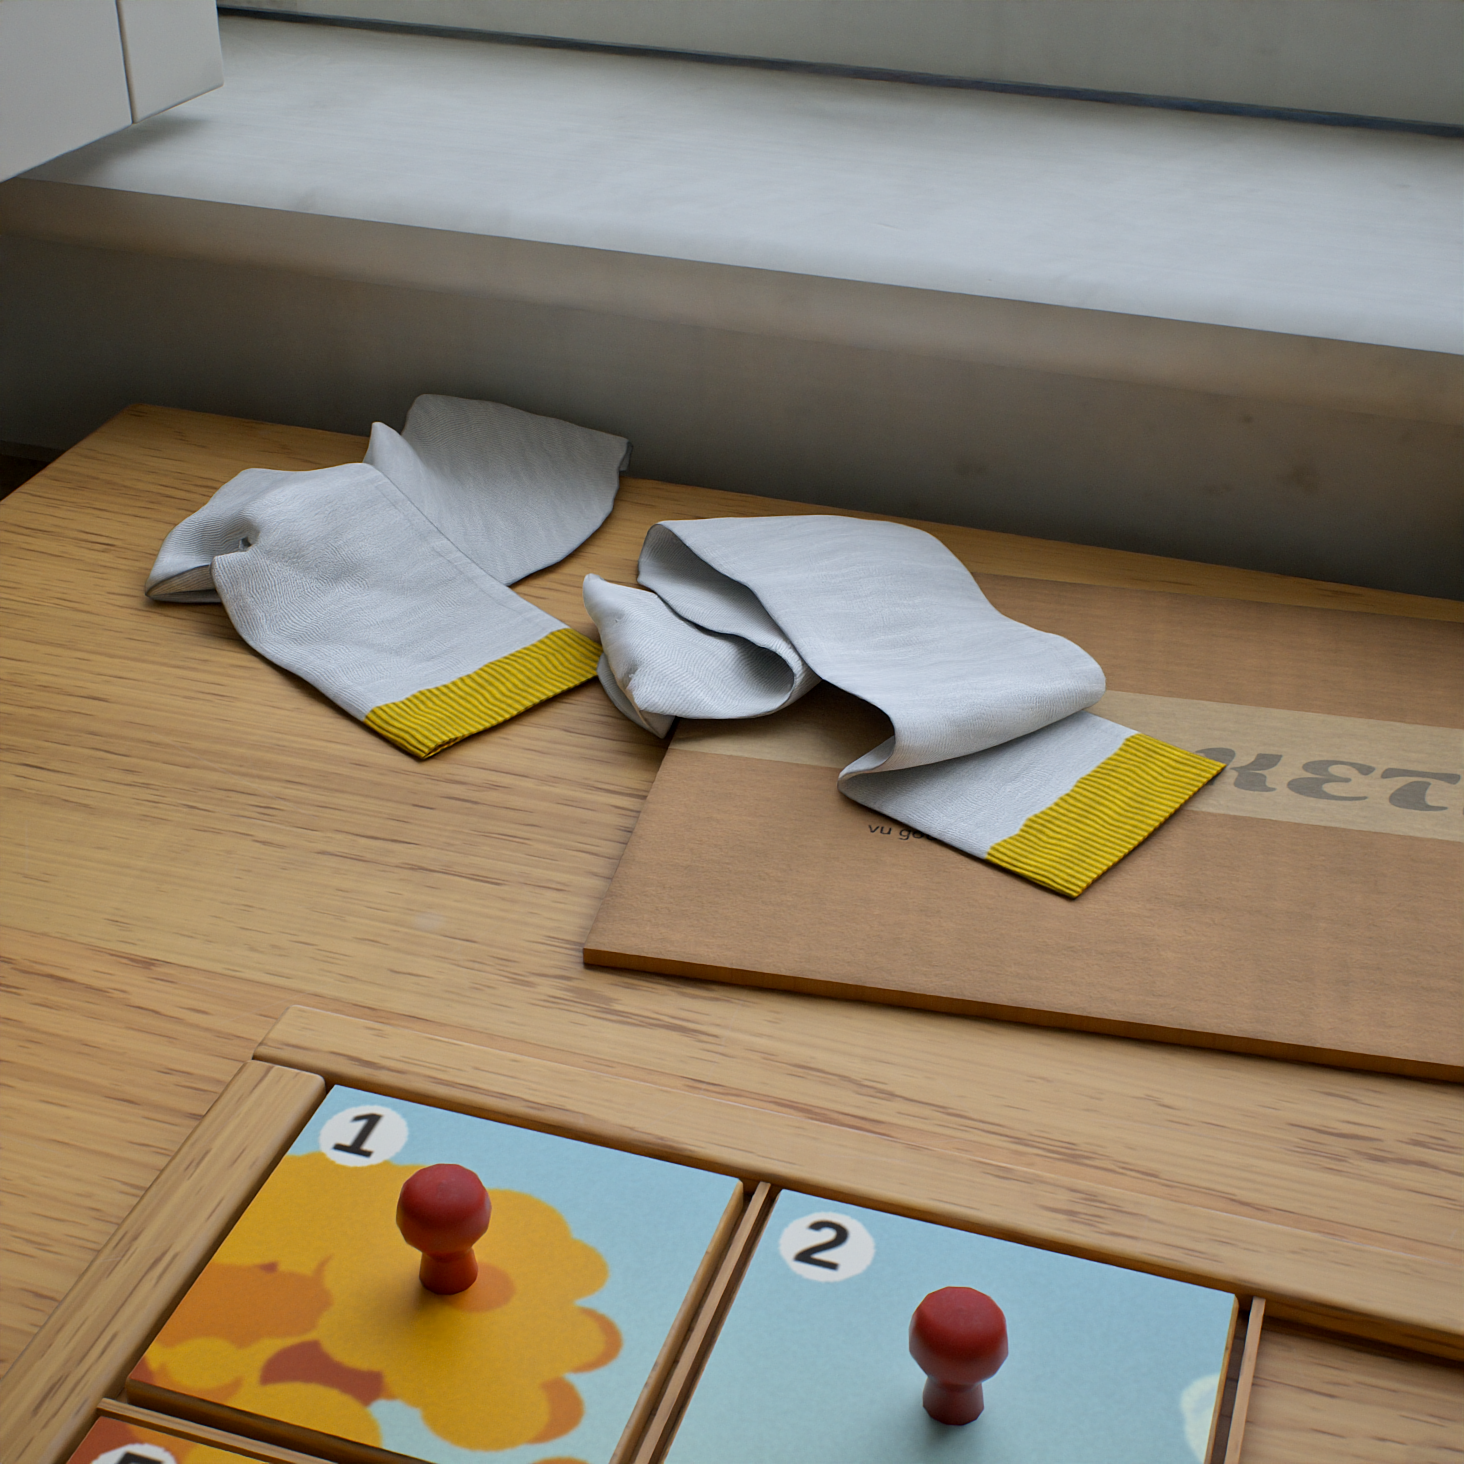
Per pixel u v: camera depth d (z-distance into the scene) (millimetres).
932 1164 400
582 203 641
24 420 752
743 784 516
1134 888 483
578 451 657
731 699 538
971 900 479
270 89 731
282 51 768
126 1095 432
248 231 656
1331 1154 420
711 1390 356
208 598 593
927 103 722
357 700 547
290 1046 426
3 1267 395
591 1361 361
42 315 728
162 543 603
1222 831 501
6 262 722
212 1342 364
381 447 627
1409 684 554
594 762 531
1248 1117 428
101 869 494
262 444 676
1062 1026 450
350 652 564
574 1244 383
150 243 671
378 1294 373
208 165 668
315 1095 417
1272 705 546
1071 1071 439
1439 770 522
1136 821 500
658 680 532
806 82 740
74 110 645
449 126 700
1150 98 737
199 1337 365
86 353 730
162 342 718
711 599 575
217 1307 371
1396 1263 380
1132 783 513
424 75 745
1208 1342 365
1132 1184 413
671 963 462
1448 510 613
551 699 554
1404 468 611
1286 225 628
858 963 461
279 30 789
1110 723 535
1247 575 610
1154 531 644
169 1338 365
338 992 459
